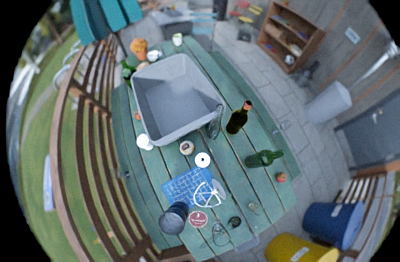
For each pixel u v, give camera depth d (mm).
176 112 712
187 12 1654
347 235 352
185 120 699
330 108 1210
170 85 779
